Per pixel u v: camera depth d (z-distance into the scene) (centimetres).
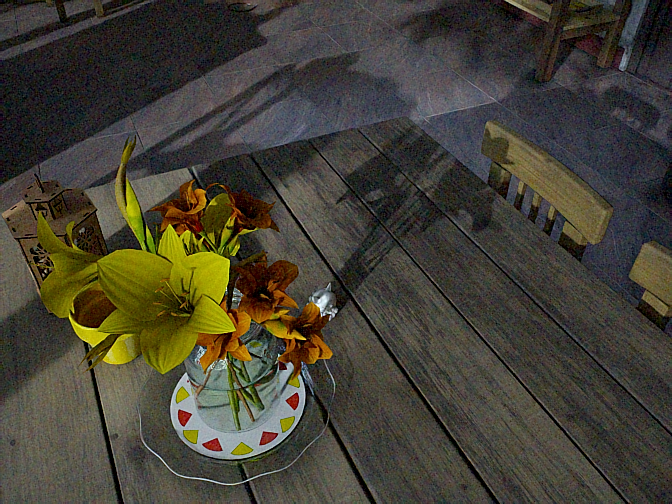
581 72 344.9
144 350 45.6
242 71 341.5
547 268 102.0
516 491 71.8
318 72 341.7
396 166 126.3
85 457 74.9
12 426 78.1
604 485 72.5
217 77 335.1
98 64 346.1
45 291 57.8
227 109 306.7
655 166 269.7
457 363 86.3
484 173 264.1
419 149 131.1
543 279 99.9
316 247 106.5
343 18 407.2
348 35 384.3
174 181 121.2
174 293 48.7
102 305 86.8
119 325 47.2
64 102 310.2
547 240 107.7
